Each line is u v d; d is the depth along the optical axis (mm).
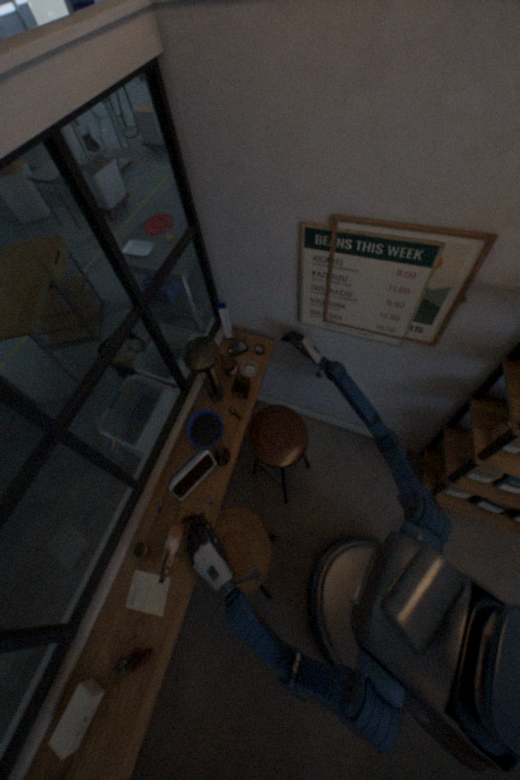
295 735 1629
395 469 1438
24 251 2905
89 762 1039
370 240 1240
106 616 1256
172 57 1045
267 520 2212
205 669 1808
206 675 1794
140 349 2704
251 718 1680
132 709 1098
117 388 2990
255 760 1596
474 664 849
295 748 1604
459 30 765
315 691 1084
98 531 2289
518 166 913
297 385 2344
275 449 1826
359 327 1620
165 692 1772
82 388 1040
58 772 1033
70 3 4790
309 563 2043
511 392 1308
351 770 1545
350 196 1161
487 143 901
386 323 1529
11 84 642
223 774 1581
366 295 1449
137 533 1417
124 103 7940
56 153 808
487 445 1523
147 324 1320
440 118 900
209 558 1202
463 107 864
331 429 2538
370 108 944
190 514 1439
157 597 1273
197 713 1712
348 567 1803
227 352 1946
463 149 932
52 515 2388
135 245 2960
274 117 1062
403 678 896
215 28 944
